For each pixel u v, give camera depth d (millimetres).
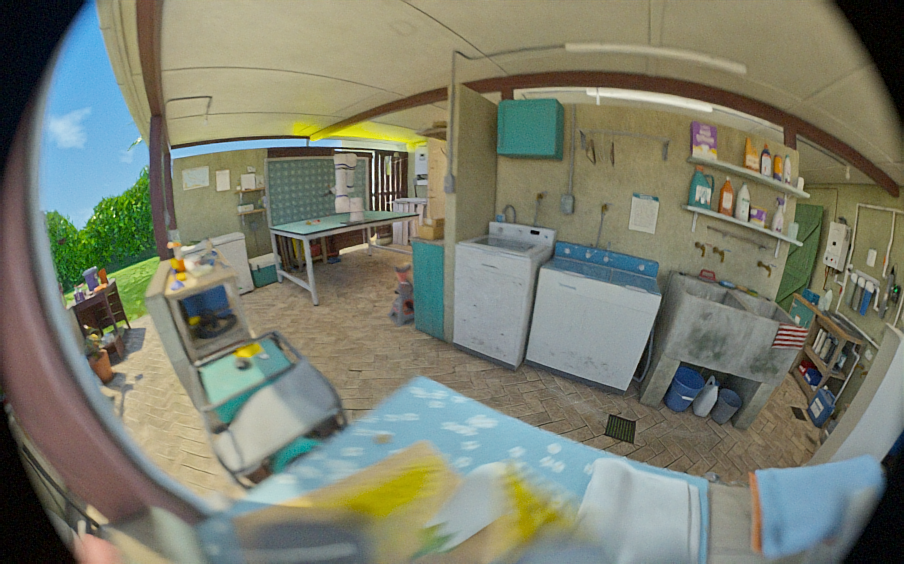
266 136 3068
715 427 1113
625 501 262
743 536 120
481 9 898
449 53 1456
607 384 1602
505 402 1613
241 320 1200
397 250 4377
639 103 1791
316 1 658
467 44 1303
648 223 1610
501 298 1758
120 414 707
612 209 1747
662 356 1335
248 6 487
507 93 1886
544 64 1507
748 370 931
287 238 3923
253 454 617
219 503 260
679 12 472
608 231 1817
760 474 155
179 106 1084
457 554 232
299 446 800
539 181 2006
